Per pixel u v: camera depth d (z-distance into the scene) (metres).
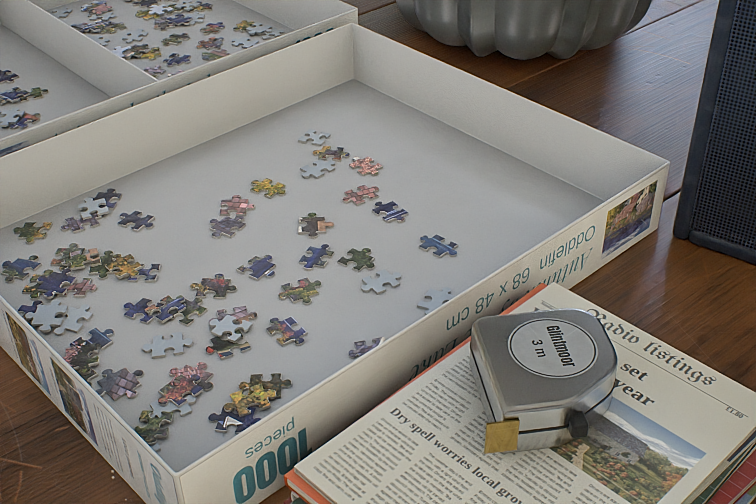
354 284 0.608
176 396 0.526
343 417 0.493
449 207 0.675
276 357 0.555
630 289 0.604
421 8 0.840
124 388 0.534
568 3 0.797
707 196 0.628
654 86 0.820
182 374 0.543
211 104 0.741
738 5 0.546
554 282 0.586
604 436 0.457
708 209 0.632
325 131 0.762
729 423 0.462
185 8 0.951
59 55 0.859
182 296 0.595
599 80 0.830
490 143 0.741
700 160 0.606
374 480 0.438
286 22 0.922
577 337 0.469
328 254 0.630
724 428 0.460
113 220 0.668
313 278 0.613
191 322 0.579
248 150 0.740
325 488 0.435
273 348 0.561
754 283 0.607
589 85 0.823
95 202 0.679
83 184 0.693
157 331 0.575
